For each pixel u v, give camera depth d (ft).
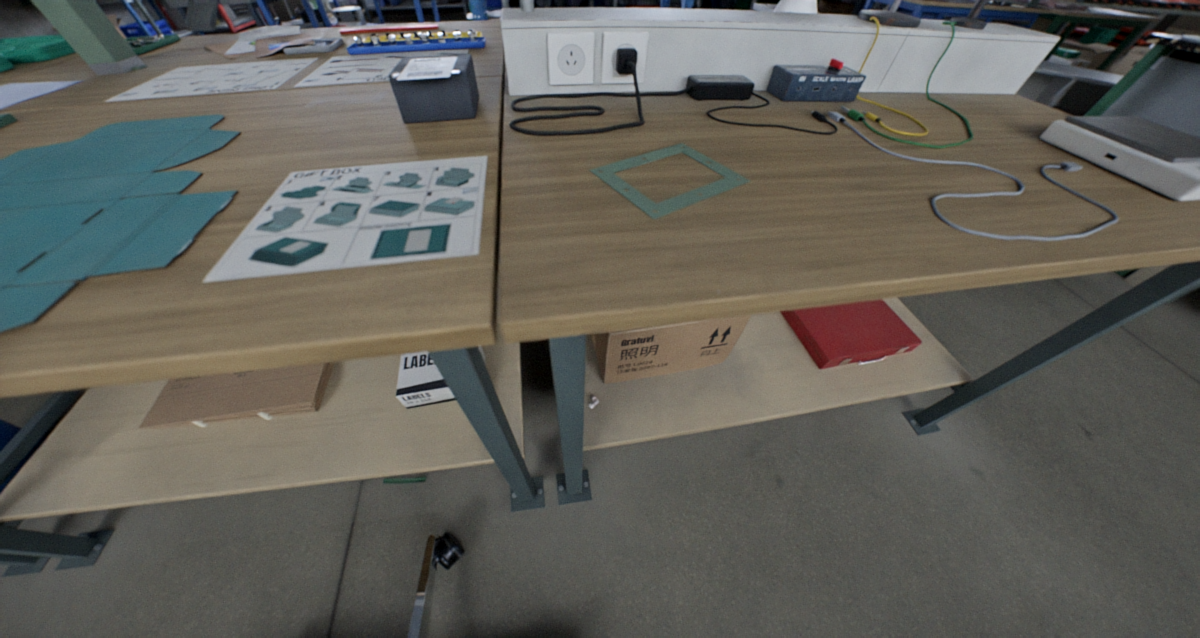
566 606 2.503
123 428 2.575
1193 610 2.431
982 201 1.448
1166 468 3.151
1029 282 4.952
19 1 9.899
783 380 2.997
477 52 2.869
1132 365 3.971
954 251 1.205
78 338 0.886
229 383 2.688
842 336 3.119
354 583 2.550
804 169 1.579
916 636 2.375
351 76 2.426
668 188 1.426
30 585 2.431
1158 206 1.479
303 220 1.251
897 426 3.450
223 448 2.506
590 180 1.455
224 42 3.230
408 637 2.075
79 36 2.379
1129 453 3.252
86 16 2.346
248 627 2.349
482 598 2.522
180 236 1.171
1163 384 3.793
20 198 1.335
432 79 1.699
